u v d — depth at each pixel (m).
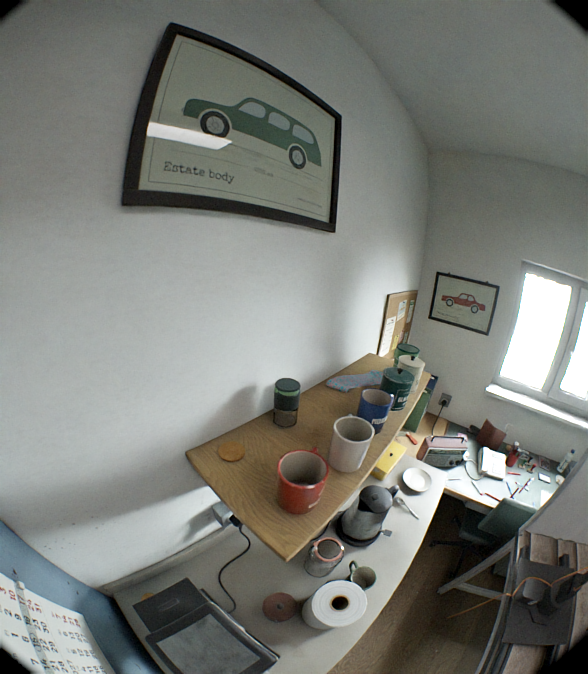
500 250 1.061
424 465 0.930
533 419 1.001
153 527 0.402
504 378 1.234
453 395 1.452
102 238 0.241
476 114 0.604
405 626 0.531
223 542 0.580
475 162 0.991
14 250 0.150
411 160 0.950
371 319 0.957
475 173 1.021
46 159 0.139
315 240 0.561
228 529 0.597
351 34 0.374
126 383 0.319
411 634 0.462
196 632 0.166
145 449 0.365
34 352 0.199
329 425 0.560
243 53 0.232
